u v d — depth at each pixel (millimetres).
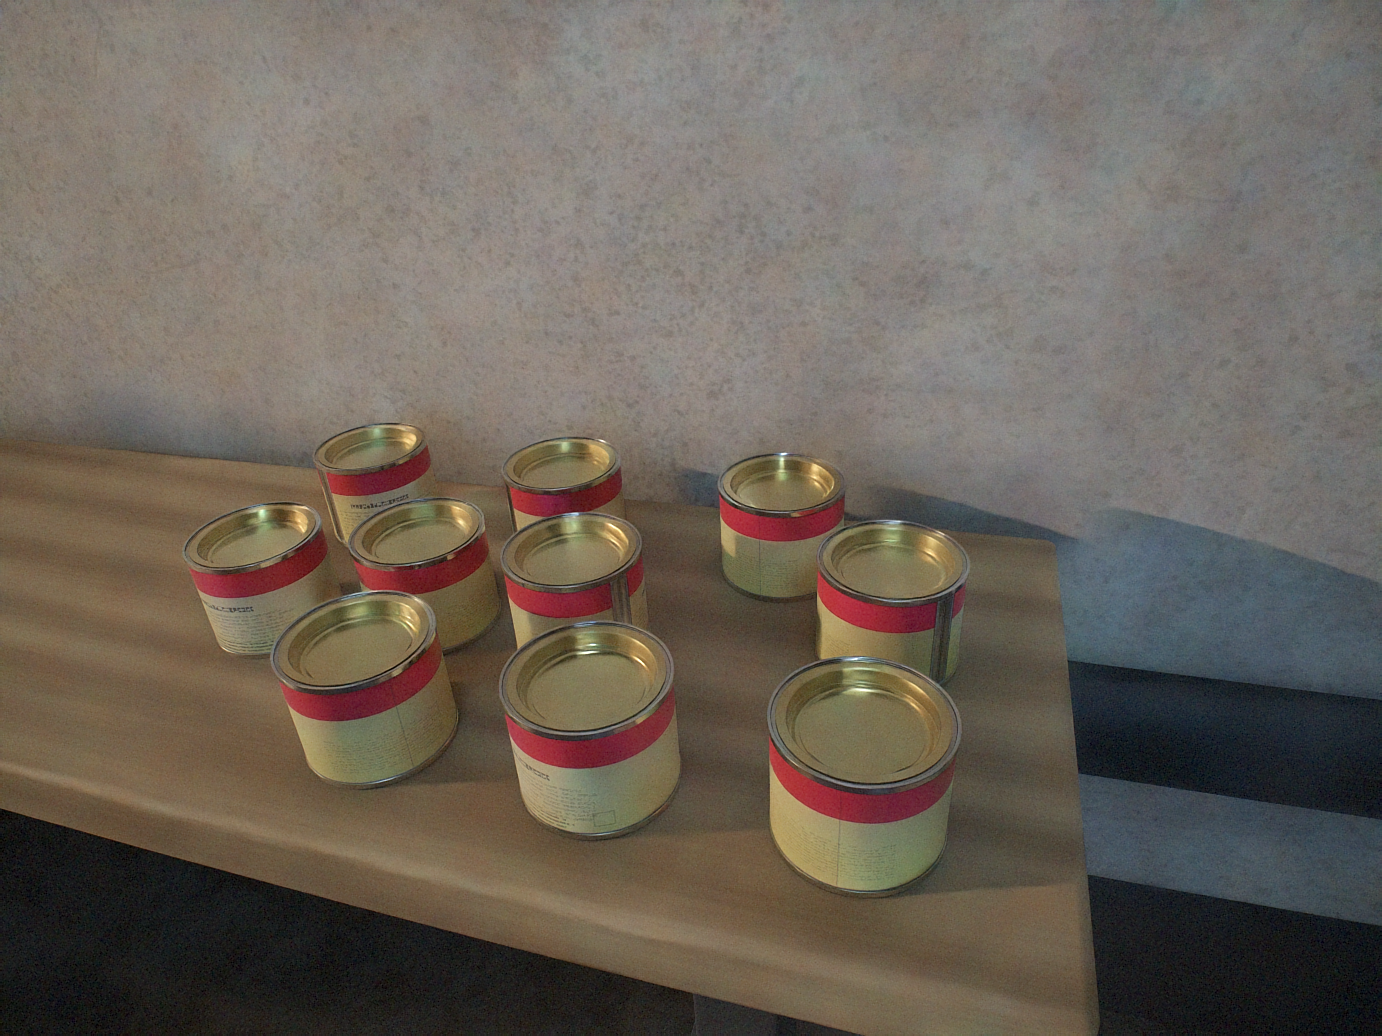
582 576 397
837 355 502
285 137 534
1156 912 634
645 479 581
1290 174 398
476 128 498
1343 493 459
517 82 478
